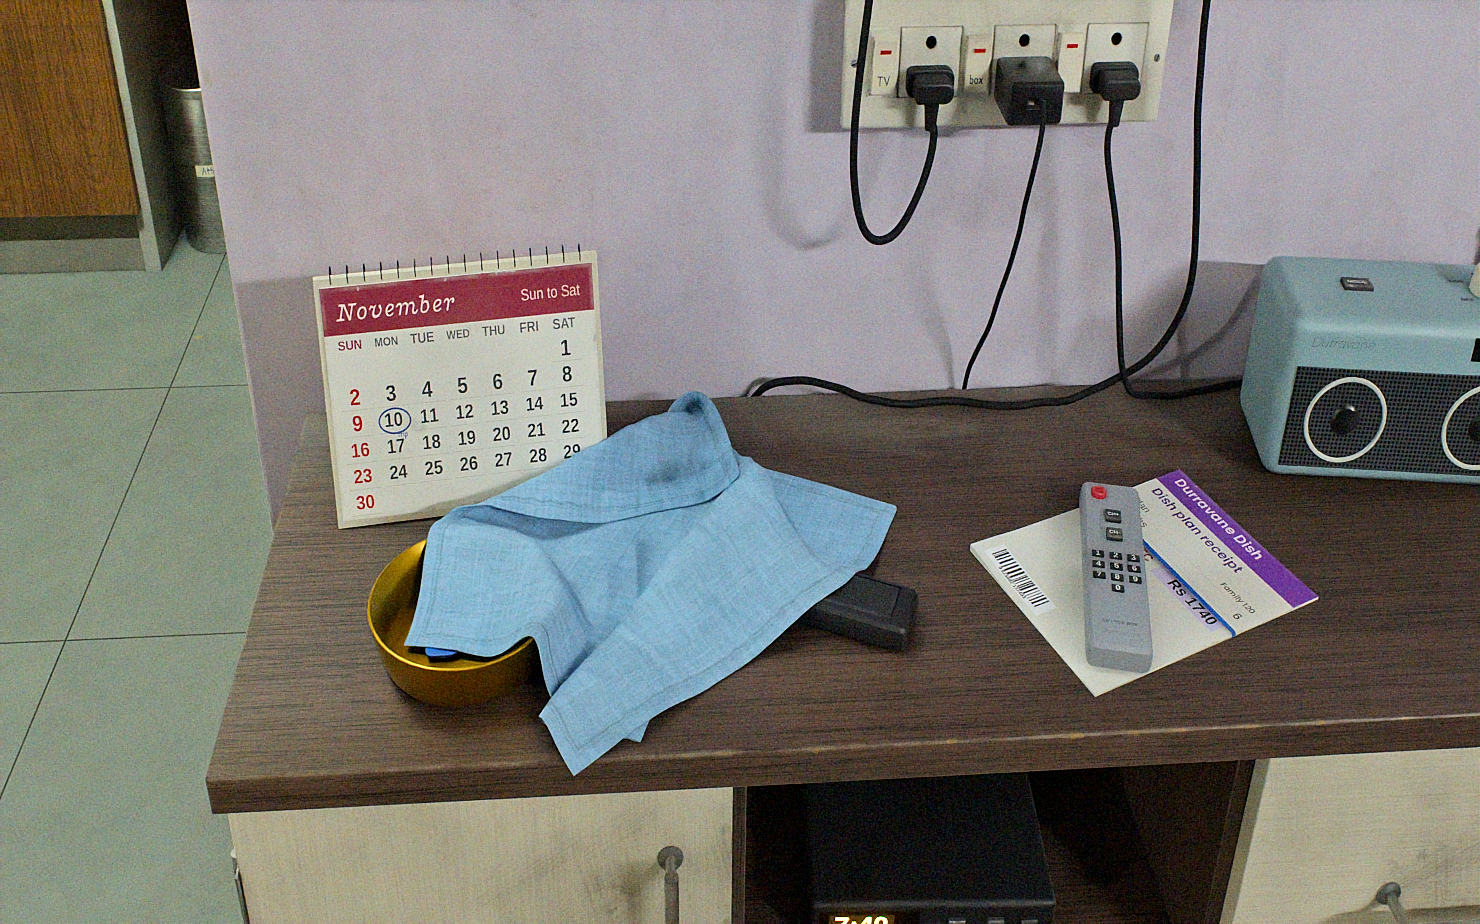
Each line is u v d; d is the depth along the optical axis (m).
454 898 0.968
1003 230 1.175
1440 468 1.103
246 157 1.104
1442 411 1.082
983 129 1.135
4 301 2.630
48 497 2.198
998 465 1.139
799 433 1.169
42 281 2.685
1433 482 1.127
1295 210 1.186
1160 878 1.147
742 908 1.018
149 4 2.681
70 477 2.236
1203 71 1.042
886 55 1.061
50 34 2.488
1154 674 0.964
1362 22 1.118
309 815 0.927
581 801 0.938
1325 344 1.066
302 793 0.899
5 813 1.737
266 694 0.943
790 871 1.159
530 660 0.937
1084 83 1.088
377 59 1.077
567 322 1.066
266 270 1.146
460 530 1.007
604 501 1.083
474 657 0.968
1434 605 1.019
